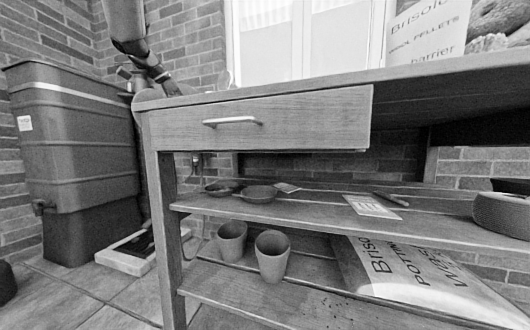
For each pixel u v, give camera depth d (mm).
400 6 567
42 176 676
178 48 849
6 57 715
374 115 362
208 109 253
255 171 797
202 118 258
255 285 382
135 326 476
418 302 291
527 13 195
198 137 265
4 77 711
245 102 232
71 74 687
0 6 699
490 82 186
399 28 234
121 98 884
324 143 205
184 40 832
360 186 500
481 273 570
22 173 761
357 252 401
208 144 261
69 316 506
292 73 733
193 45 819
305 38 701
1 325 482
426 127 532
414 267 338
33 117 639
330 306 329
